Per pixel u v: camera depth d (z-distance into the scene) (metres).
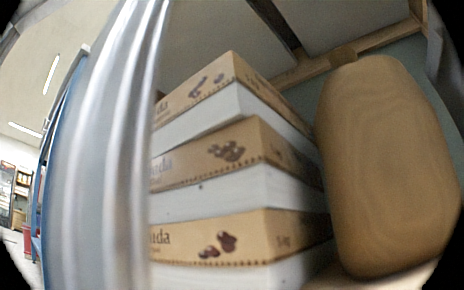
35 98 3.239
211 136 0.271
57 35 2.223
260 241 0.183
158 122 0.350
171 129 0.321
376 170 0.164
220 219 0.218
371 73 0.203
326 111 0.232
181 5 0.435
